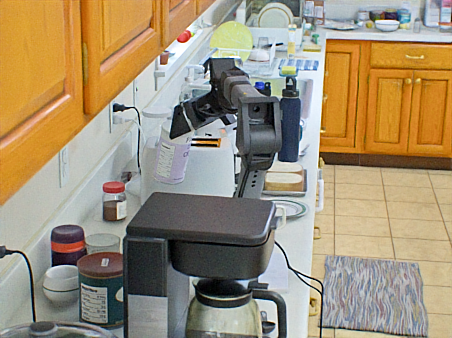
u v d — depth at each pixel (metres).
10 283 1.979
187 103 2.338
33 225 2.178
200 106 2.345
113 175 2.897
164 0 1.908
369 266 4.633
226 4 5.967
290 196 2.812
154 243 1.616
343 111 6.139
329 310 4.139
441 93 6.013
